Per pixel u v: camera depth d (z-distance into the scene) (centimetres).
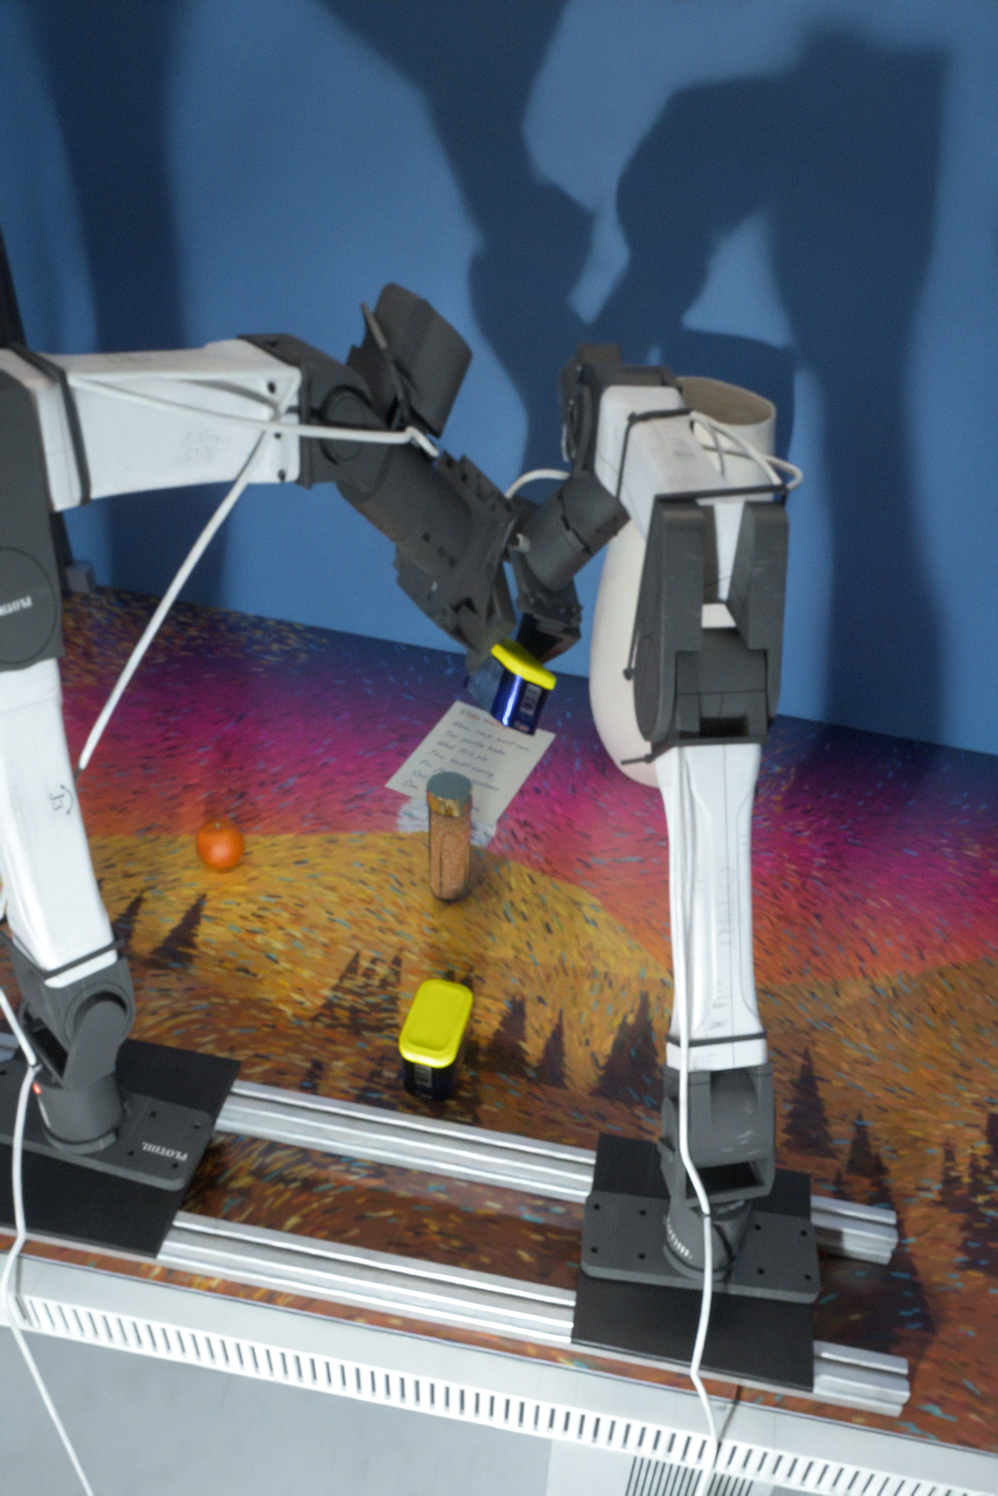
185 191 120.1
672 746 70.8
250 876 116.1
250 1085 94.0
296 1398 158.3
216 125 115.9
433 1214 91.7
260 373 64.0
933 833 134.6
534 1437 158.4
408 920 114.4
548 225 117.3
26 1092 81.6
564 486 90.8
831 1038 110.0
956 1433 84.1
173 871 115.3
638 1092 102.7
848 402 123.8
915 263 114.8
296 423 67.9
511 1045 104.7
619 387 79.1
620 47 107.2
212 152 117.5
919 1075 108.0
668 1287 85.0
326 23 109.3
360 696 140.4
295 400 67.1
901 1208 97.3
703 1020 75.5
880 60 105.1
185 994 104.4
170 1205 84.9
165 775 125.6
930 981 117.1
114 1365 158.5
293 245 121.9
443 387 74.9
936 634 138.9
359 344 127.2
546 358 125.4
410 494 77.3
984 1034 112.8
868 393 123.0
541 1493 153.3
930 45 103.9
